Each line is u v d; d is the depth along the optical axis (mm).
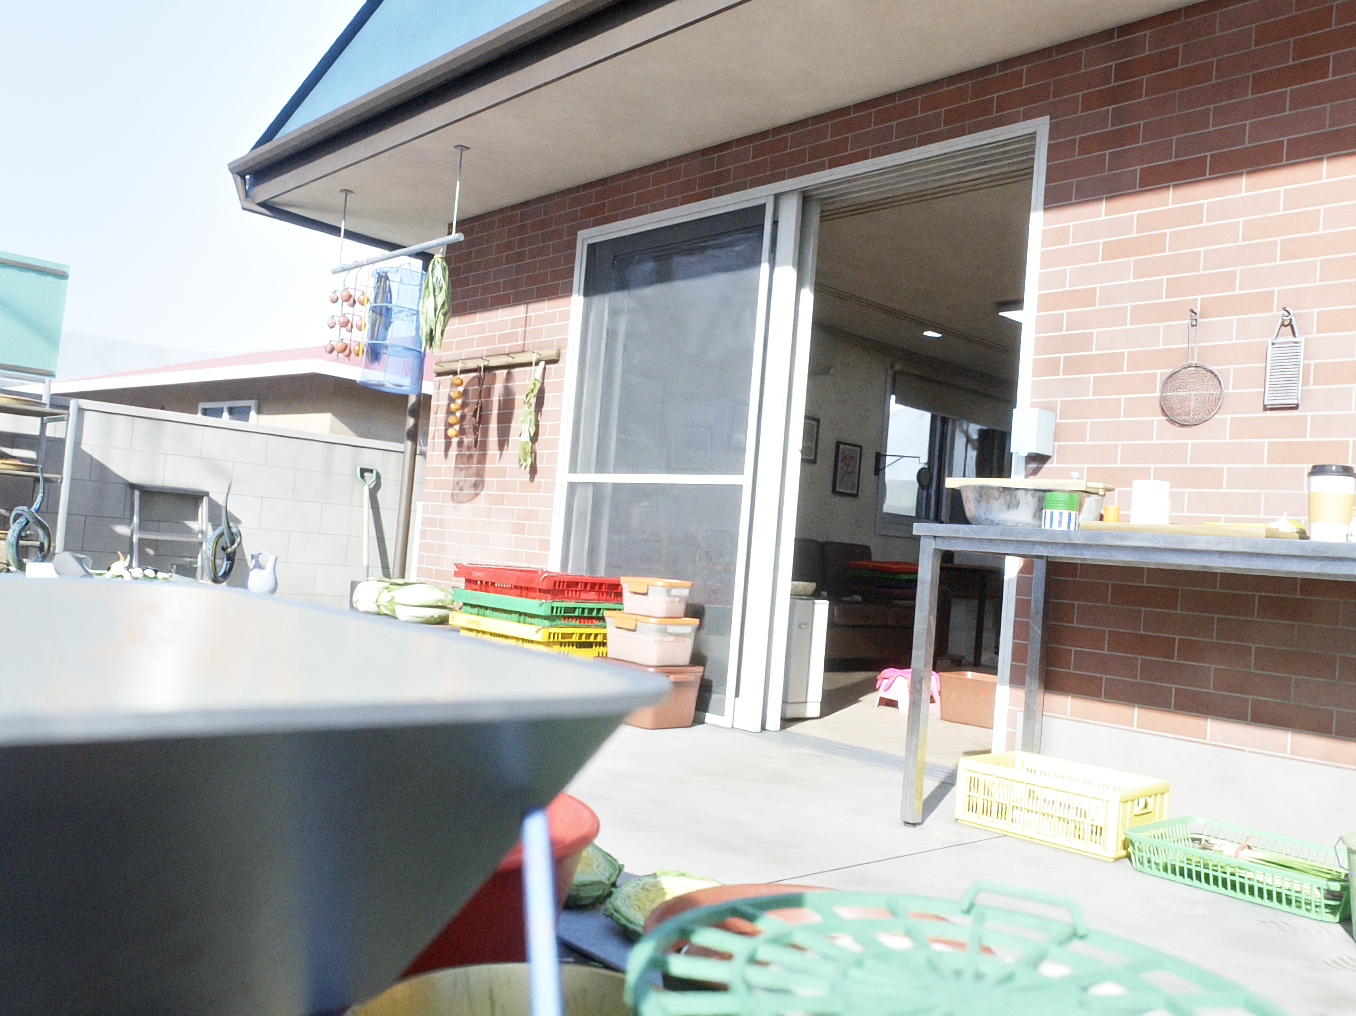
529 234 5585
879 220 5408
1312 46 2985
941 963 851
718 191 4613
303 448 7146
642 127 4524
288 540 7096
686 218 4753
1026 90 3604
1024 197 4915
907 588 7368
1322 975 2019
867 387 8282
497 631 4565
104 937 544
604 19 3879
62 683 1132
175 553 6637
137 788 478
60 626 1145
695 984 1337
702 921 916
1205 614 3058
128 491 6453
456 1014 1299
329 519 7276
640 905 1884
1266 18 3078
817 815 2967
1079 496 2851
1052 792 2840
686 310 4714
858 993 777
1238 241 3080
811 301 4413
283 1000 679
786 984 801
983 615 8334
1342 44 2931
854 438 8197
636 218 4985
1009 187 4729
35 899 499
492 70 4382
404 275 5155
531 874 618
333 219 6271
